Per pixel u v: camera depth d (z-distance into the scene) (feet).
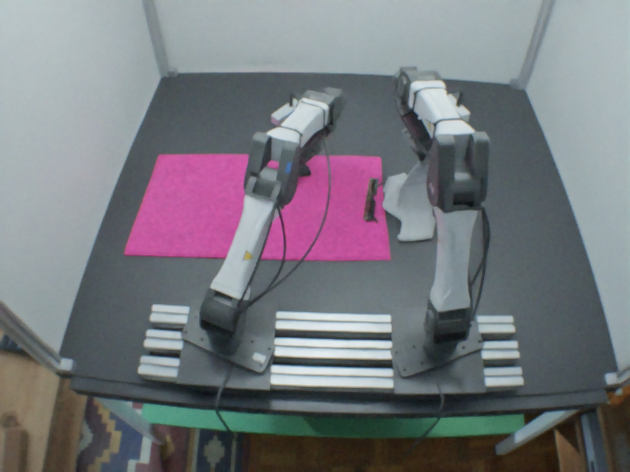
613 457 3.708
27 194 2.898
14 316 2.616
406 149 4.613
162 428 5.507
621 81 3.249
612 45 3.327
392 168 4.455
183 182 4.333
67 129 3.382
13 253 2.752
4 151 2.604
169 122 4.873
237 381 3.073
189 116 4.926
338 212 4.117
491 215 4.118
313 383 3.089
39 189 3.046
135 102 4.696
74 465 4.759
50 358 3.028
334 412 3.107
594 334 3.391
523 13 4.570
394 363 3.151
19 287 2.819
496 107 5.051
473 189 2.529
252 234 2.948
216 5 4.721
